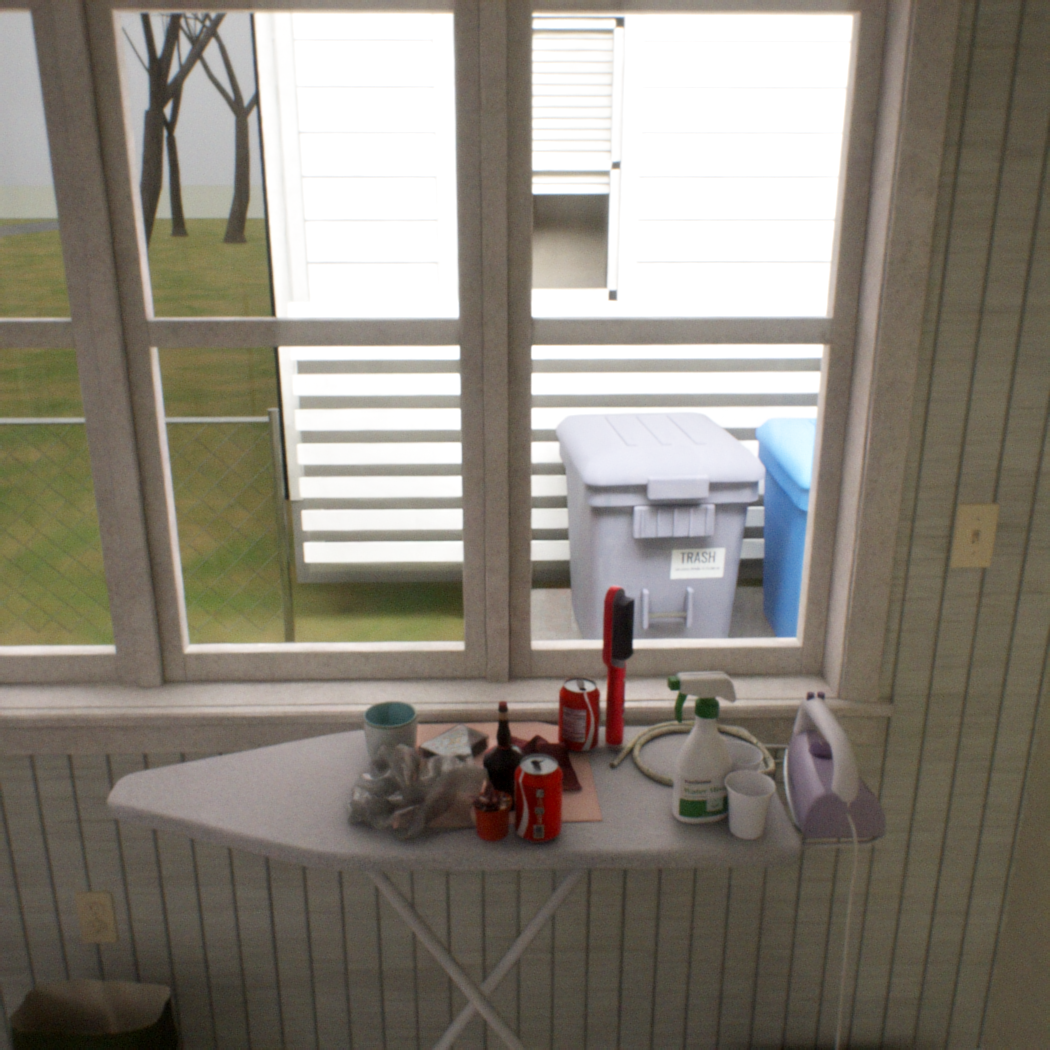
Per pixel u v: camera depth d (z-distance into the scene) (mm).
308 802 1541
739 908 1948
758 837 1462
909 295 1590
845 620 1774
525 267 1665
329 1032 2013
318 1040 2020
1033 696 1825
